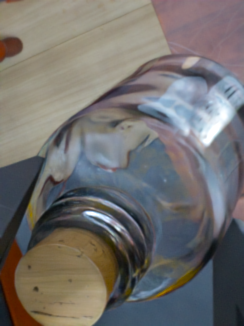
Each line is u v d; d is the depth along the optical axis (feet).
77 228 0.446
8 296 4.098
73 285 0.425
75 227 0.447
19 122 5.188
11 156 5.295
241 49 1.588
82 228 0.447
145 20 4.536
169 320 3.415
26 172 0.468
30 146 5.192
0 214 0.401
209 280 3.262
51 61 4.938
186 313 3.361
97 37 4.726
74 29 4.792
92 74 4.810
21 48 5.006
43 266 0.426
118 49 4.675
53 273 0.426
